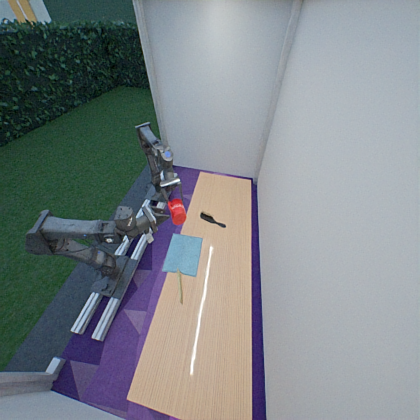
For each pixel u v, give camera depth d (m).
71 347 0.686
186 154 1.429
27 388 0.529
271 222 0.807
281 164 0.754
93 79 5.225
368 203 0.260
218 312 0.778
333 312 0.309
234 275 0.891
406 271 0.196
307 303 0.402
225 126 1.196
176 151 1.430
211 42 0.907
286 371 0.469
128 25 5.010
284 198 0.658
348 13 0.372
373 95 0.275
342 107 0.354
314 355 0.351
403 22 0.236
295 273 0.485
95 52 5.154
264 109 1.069
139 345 0.696
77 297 1.599
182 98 1.132
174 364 0.658
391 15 0.258
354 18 0.349
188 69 1.013
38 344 1.368
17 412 0.415
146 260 0.936
